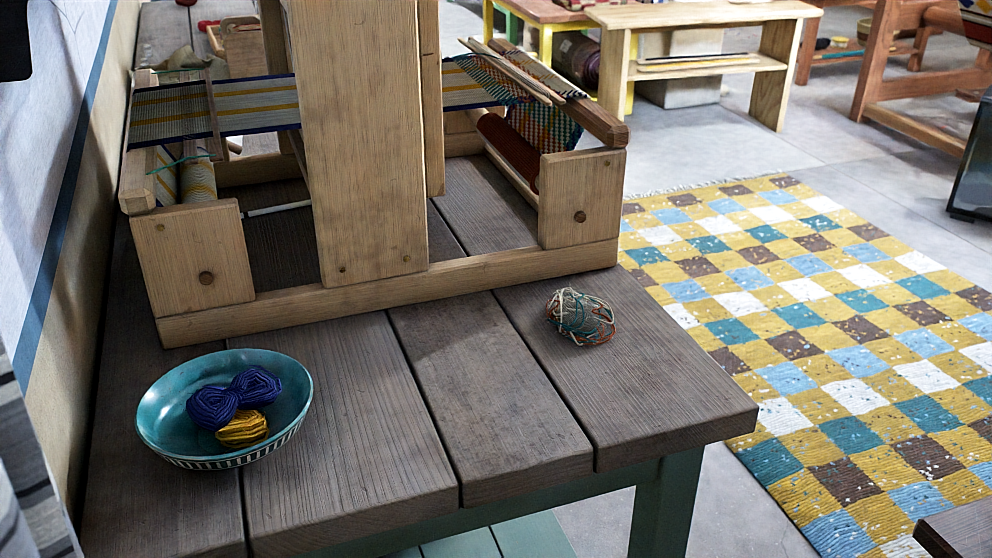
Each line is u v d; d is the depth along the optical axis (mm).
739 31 5396
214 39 2039
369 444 808
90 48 1355
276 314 970
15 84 809
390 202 949
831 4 4178
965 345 2275
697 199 3104
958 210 2953
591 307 993
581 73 3867
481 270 1041
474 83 1149
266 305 959
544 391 881
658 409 855
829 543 1667
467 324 993
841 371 2170
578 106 1088
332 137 886
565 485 880
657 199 3105
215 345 954
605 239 1089
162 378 819
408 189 949
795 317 2396
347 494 750
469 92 1116
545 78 1161
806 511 1742
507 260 1047
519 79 1130
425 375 905
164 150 1161
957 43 5139
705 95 4059
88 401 874
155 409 800
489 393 878
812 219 2958
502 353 941
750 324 2364
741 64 3594
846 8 6002
